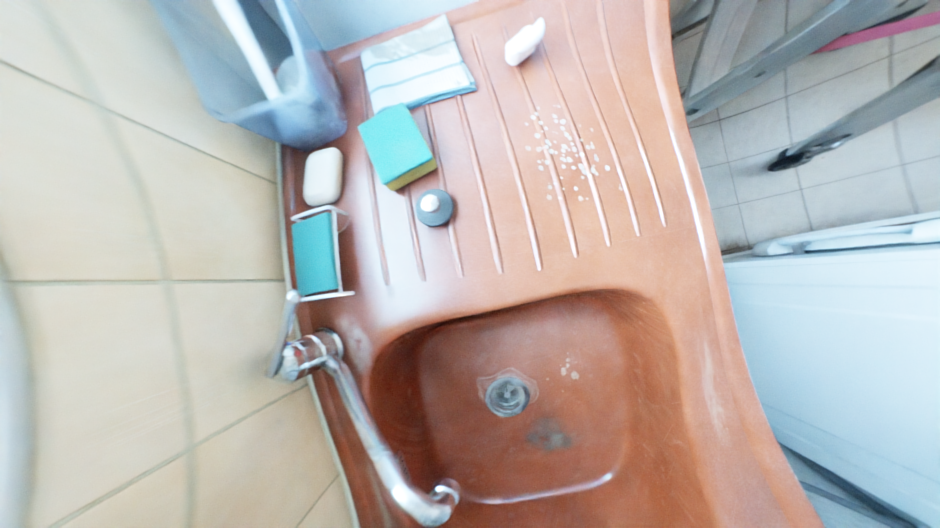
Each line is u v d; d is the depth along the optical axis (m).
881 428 0.584
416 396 0.499
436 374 0.517
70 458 0.167
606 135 0.314
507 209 0.329
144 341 0.190
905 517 0.688
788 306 0.626
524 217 0.327
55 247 0.175
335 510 0.321
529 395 0.500
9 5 0.201
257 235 0.307
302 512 0.277
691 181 0.299
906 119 1.001
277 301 0.327
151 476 0.187
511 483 0.501
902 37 1.008
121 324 0.184
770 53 0.651
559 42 0.321
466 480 0.510
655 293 0.311
